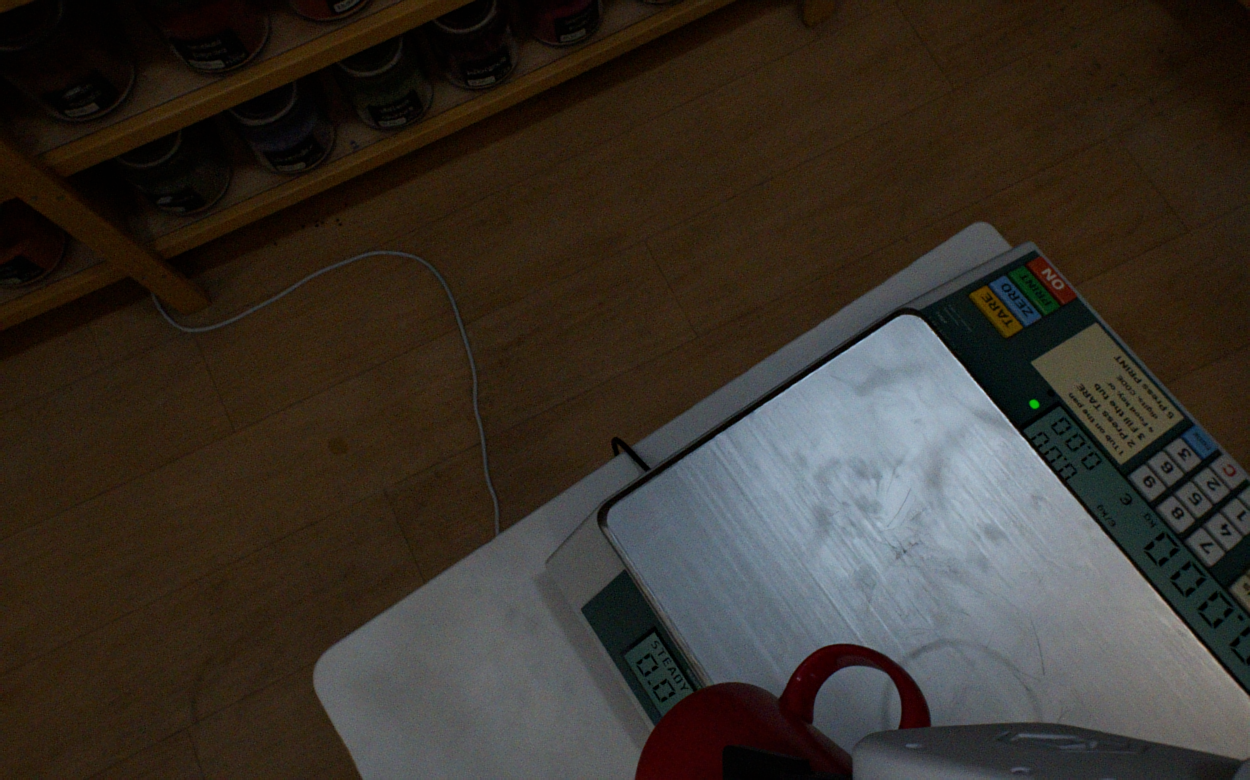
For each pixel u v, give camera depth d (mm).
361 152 1550
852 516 575
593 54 1575
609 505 584
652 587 570
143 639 1538
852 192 1673
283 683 1509
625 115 1734
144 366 1656
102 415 1637
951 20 1747
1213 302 1590
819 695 550
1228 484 642
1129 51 1712
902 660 553
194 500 1591
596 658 691
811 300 1626
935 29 1744
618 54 1603
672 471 587
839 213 1664
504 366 1624
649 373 1607
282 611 1538
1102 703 543
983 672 549
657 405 1592
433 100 1568
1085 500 600
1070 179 1657
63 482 1611
